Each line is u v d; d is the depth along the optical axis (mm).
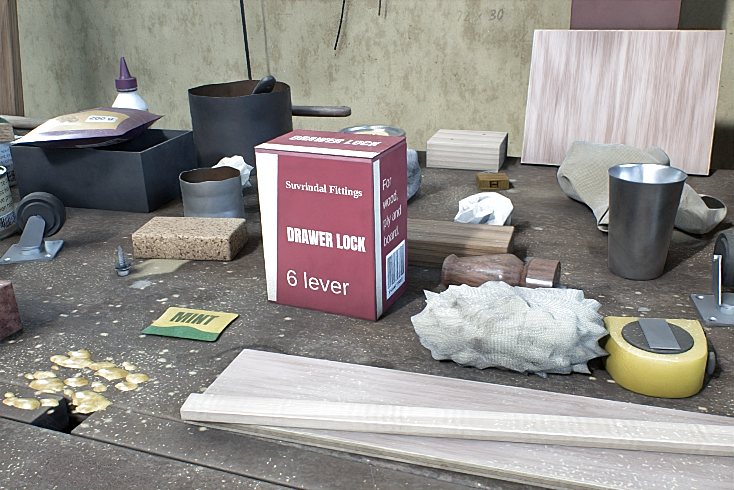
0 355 576
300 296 636
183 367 551
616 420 443
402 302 647
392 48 1369
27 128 1415
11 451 459
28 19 1645
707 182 967
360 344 577
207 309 644
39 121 1397
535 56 1058
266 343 583
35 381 532
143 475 433
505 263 611
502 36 1290
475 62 1323
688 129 991
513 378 524
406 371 537
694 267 703
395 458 439
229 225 772
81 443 465
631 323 526
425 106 1387
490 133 1102
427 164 1075
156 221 790
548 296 523
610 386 510
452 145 1052
